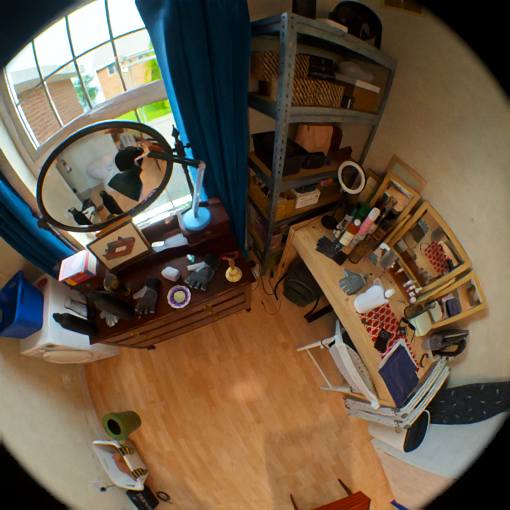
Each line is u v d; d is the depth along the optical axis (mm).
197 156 760
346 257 900
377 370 640
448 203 488
